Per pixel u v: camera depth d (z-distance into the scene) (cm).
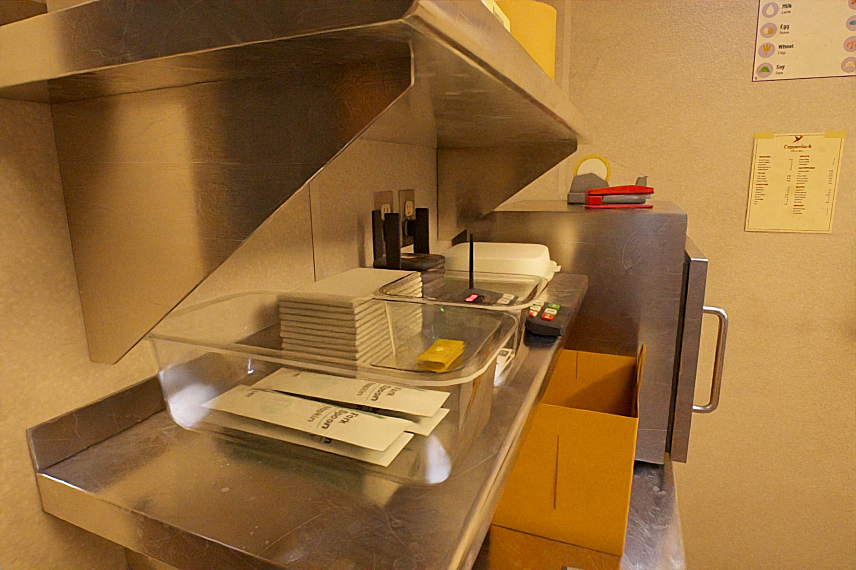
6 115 34.6
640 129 150.0
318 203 70.6
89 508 35.5
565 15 151.6
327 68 27.3
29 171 36.3
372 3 19.6
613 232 106.6
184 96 31.7
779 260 142.4
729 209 144.9
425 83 32.8
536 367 57.5
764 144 138.0
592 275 110.1
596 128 154.9
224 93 30.4
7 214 35.1
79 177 37.3
